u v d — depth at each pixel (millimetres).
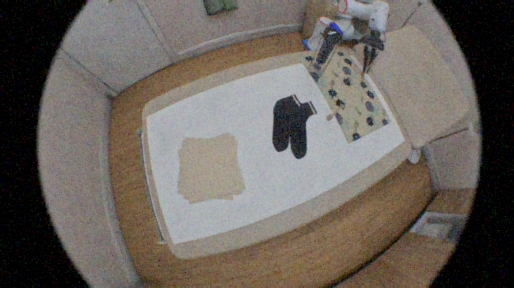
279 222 422
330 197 441
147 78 1394
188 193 432
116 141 1184
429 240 559
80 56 635
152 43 1059
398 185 1083
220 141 478
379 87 570
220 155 466
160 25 932
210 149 470
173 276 862
